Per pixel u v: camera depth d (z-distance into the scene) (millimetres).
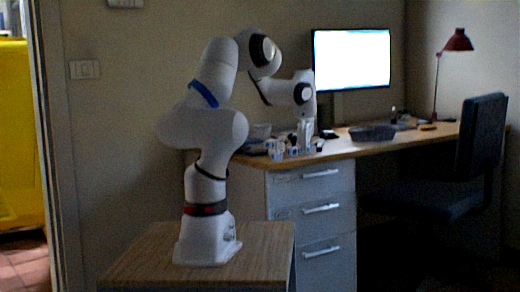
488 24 2805
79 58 2258
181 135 1454
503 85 2775
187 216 1477
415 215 2374
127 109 2391
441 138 2469
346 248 2251
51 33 2175
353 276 2290
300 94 1978
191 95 1488
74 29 2235
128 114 2396
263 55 1620
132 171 2434
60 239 2293
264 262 1402
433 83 3133
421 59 3184
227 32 2617
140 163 2450
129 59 2372
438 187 2640
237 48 1595
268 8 2727
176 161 2545
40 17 2158
